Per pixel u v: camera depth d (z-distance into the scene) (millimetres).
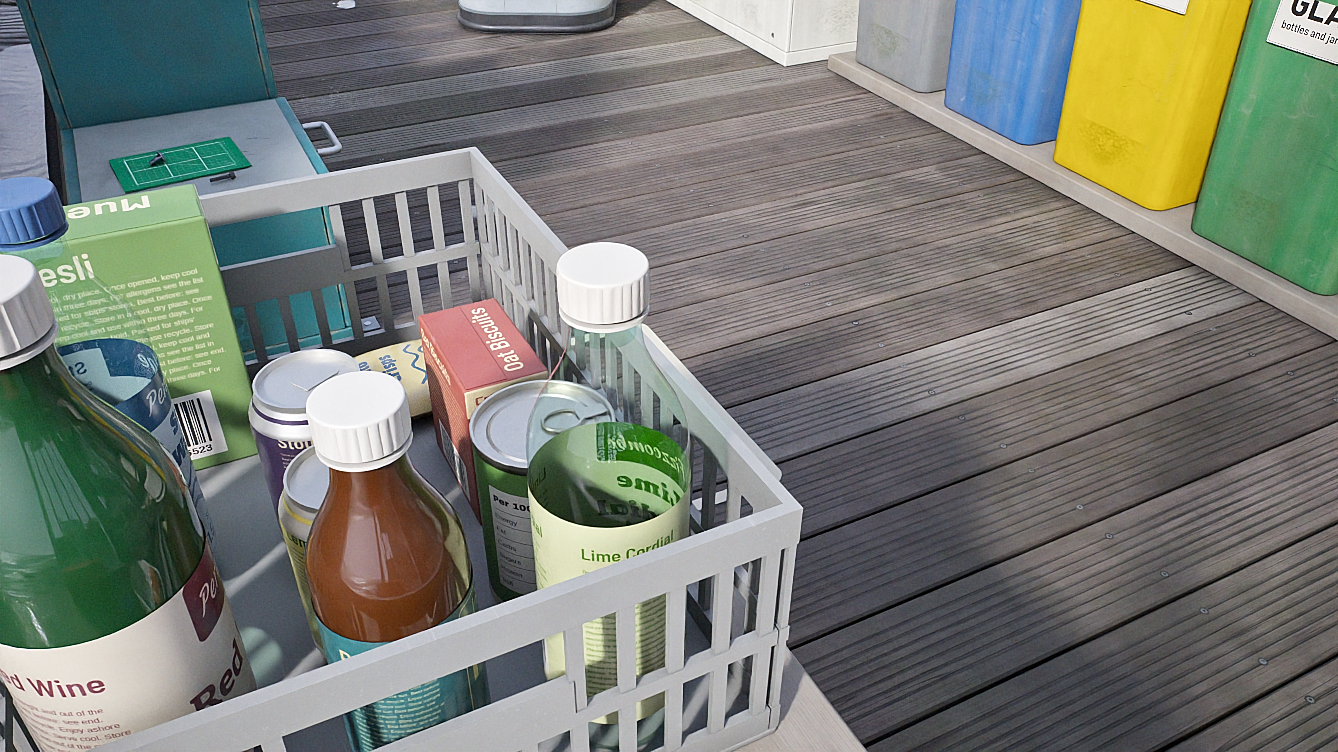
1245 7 1858
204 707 365
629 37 3103
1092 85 2127
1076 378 1683
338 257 726
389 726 419
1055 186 2255
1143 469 1498
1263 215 1869
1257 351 1753
